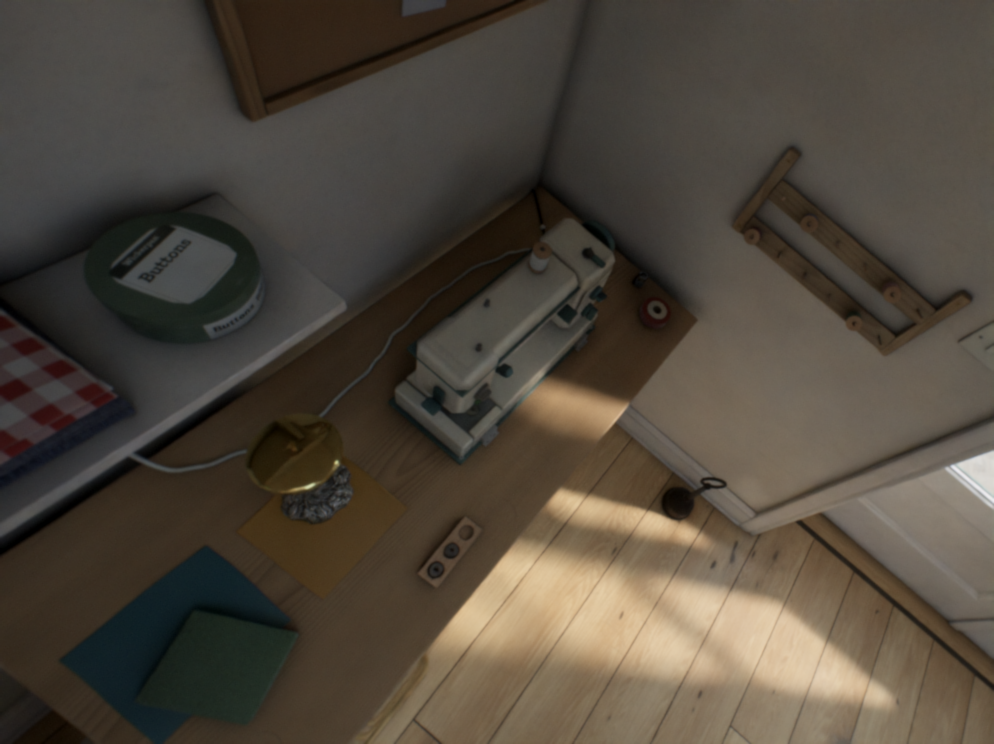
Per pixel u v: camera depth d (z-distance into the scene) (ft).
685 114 3.628
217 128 2.054
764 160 3.527
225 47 1.844
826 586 6.701
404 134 2.922
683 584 6.089
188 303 1.843
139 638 2.608
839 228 3.488
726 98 3.404
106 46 1.632
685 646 5.808
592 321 4.008
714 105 3.476
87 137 1.750
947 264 3.301
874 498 6.425
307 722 2.676
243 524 2.917
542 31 3.313
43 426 1.575
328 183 2.709
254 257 1.985
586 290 3.437
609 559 5.922
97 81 1.672
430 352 2.791
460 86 3.031
